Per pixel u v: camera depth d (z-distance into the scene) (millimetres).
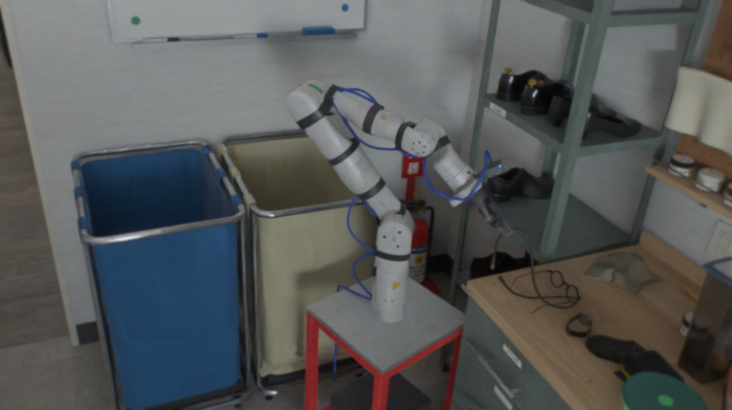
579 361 1505
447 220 3135
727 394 1373
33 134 2201
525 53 2429
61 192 2337
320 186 2687
